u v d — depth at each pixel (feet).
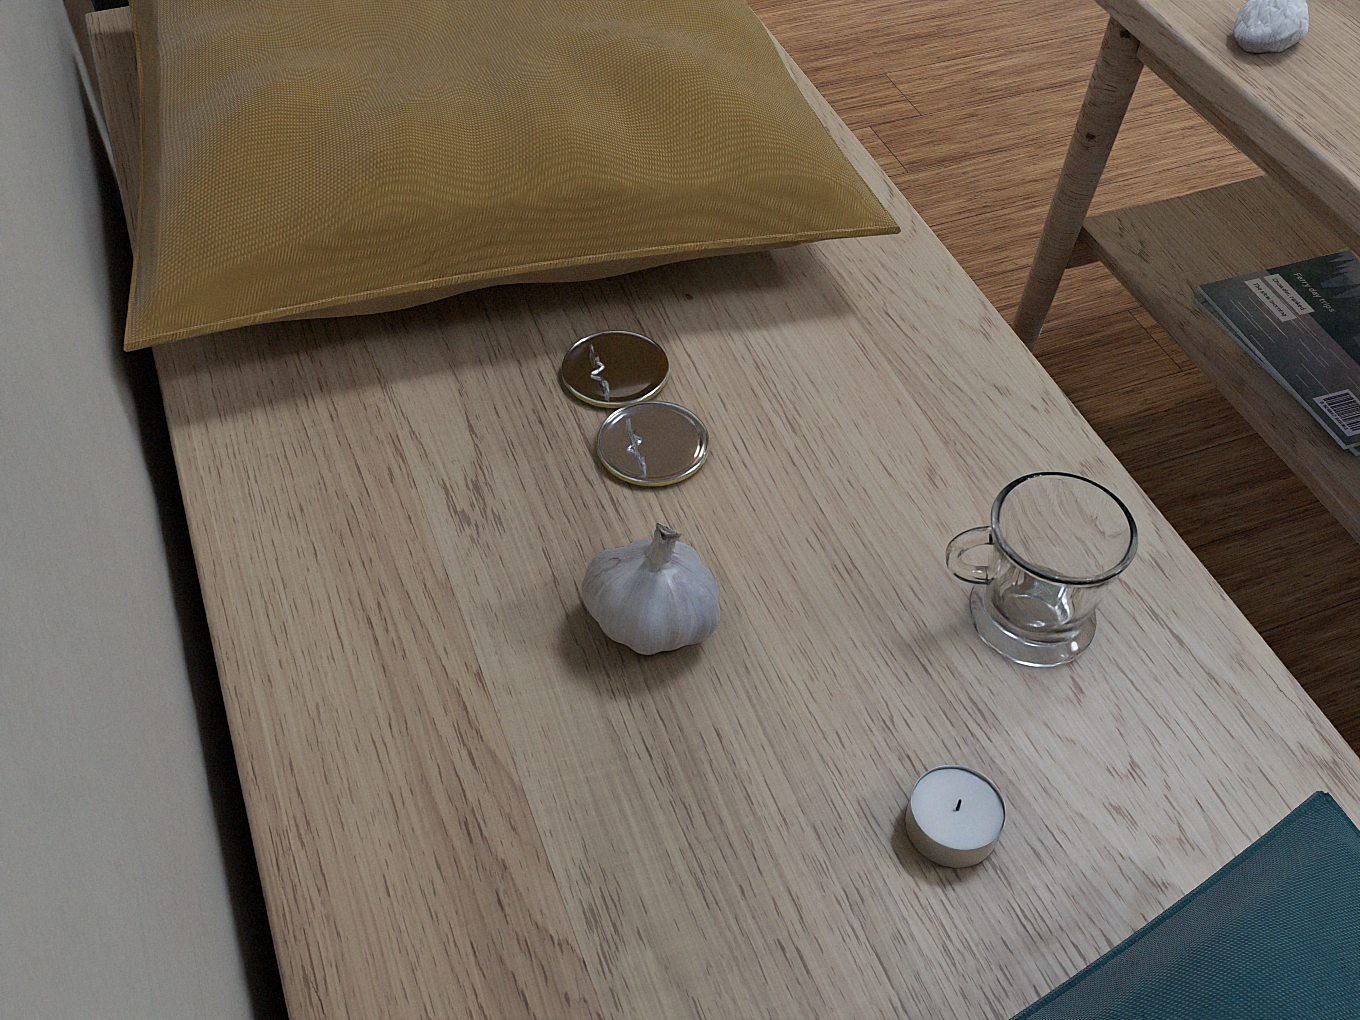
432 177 2.209
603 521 2.140
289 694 1.918
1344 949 1.410
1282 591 3.902
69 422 1.611
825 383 2.355
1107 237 4.080
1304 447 3.523
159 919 1.303
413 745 1.869
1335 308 3.844
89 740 1.220
